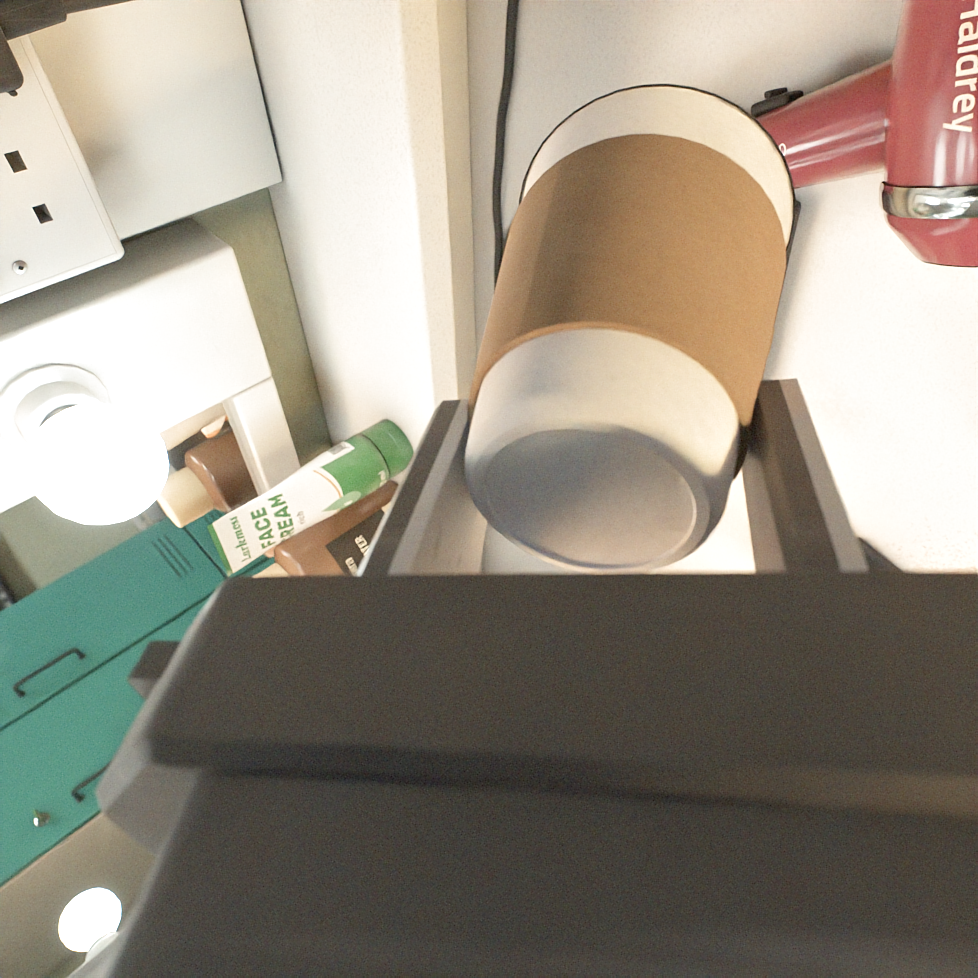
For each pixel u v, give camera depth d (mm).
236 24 353
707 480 108
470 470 119
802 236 371
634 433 103
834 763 60
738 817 60
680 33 361
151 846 92
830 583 73
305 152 386
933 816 58
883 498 421
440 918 59
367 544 518
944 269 330
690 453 105
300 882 63
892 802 58
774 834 59
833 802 59
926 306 345
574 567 131
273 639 81
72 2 258
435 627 78
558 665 71
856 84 270
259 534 454
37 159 292
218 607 86
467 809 65
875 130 265
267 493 436
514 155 490
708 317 115
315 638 80
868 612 70
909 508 412
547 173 150
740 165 144
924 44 227
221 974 58
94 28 314
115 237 330
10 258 305
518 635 75
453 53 463
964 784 57
